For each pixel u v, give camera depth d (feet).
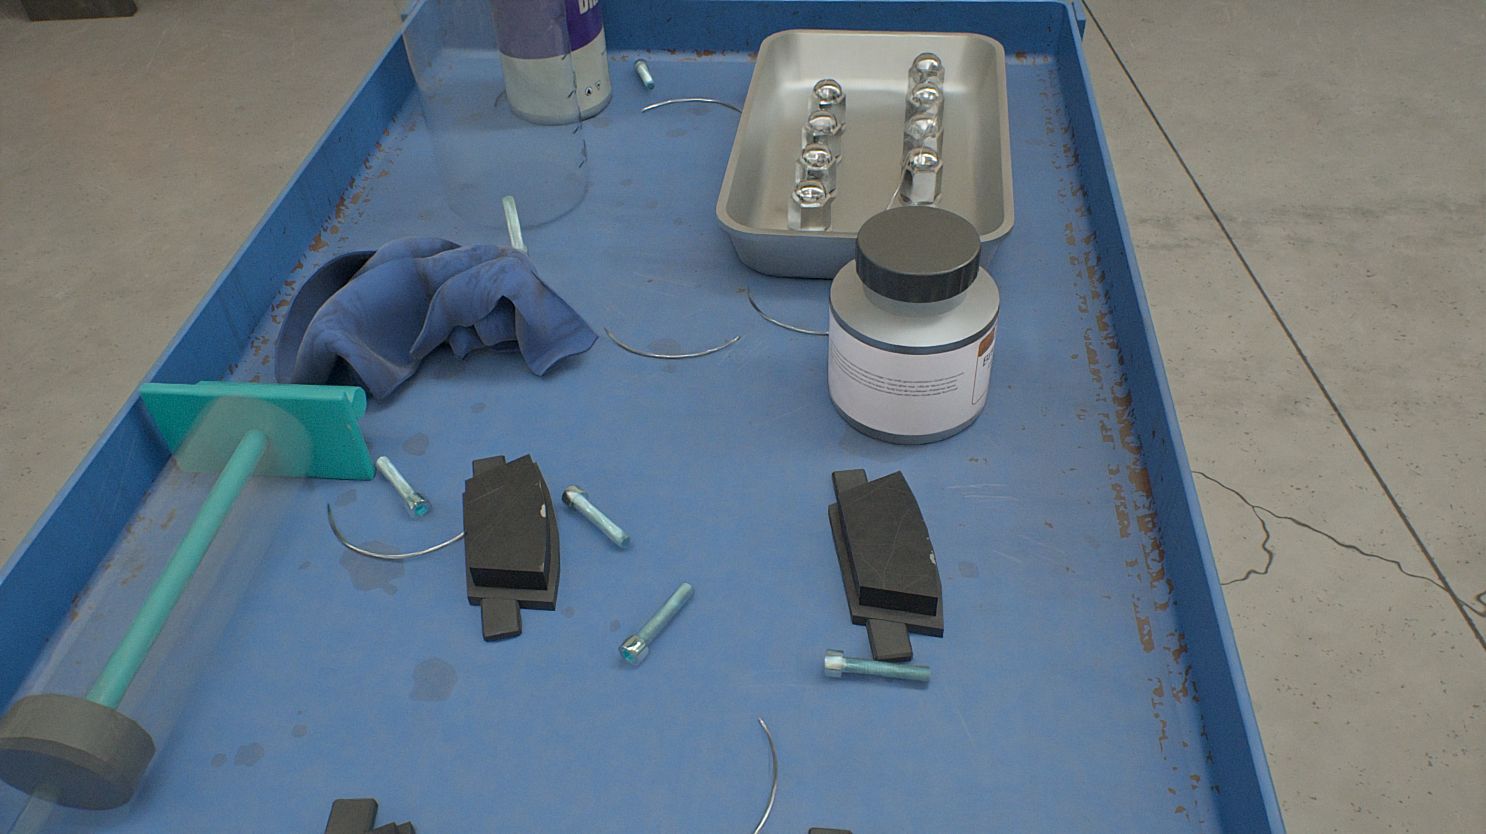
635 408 1.695
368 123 2.224
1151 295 6.236
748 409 1.685
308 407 1.510
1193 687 1.298
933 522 1.512
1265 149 7.295
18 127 8.034
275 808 1.244
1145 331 1.585
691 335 1.817
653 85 2.388
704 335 1.816
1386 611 4.664
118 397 5.896
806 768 1.256
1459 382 5.646
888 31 2.451
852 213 2.040
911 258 1.480
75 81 8.529
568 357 1.754
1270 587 4.769
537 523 1.461
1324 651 4.532
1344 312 6.072
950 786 1.235
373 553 1.494
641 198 2.118
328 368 1.680
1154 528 1.479
